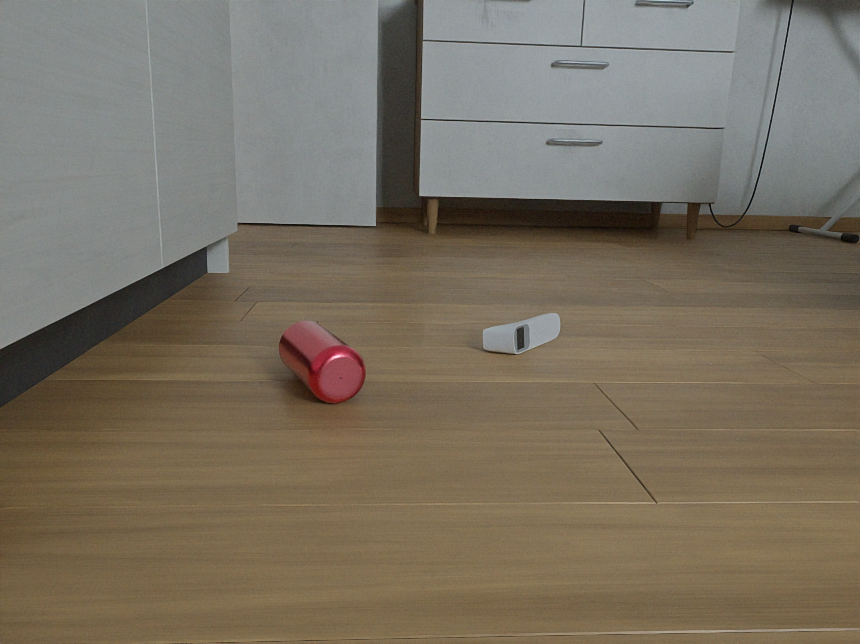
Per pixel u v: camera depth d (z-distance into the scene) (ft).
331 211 7.853
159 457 1.830
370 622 1.204
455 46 6.935
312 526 1.509
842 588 1.343
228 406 2.211
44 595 1.255
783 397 2.449
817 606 1.285
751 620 1.239
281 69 7.497
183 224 3.391
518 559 1.406
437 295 4.109
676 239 7.605
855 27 8.537
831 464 1.905
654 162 7.326
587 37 6.999
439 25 6.881
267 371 2.579
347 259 5.451
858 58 8.623
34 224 1.942
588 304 3.968
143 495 1.626
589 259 5.833
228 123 4.352
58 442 1.907
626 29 7.006
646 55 7.075
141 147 2.792
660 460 1.897
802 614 1.261
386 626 1.195
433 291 4.230
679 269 5.407
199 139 3.669
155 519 1.521
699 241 7.464
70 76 2.156
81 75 2.234
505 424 2.124
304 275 4.669
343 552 1.413
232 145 4.474
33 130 1.932
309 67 7.500
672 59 7.101
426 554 1.414
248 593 1.274
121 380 2.433
